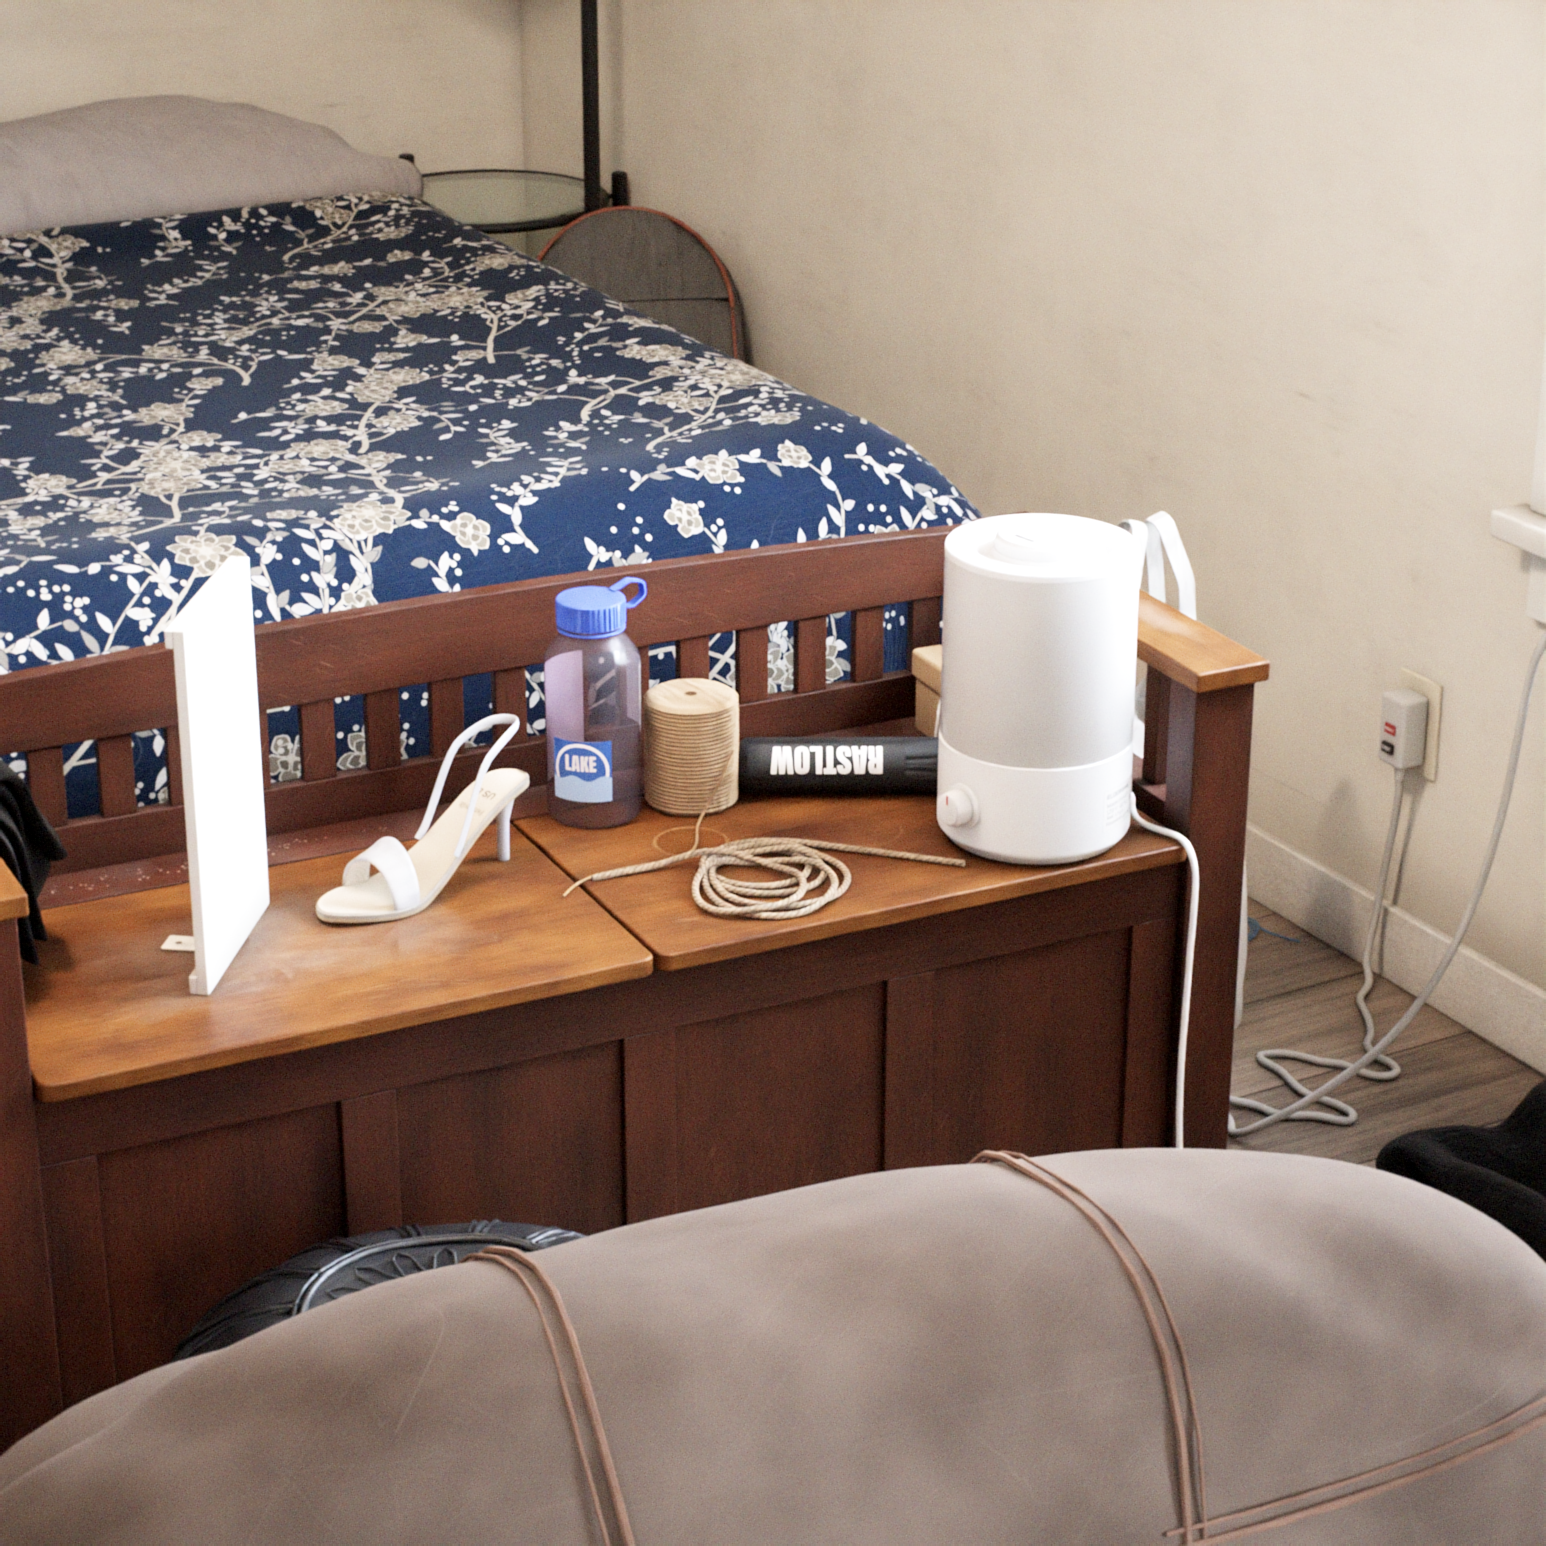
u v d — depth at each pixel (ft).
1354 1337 5.327
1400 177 12.076
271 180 15.911
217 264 14.885
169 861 10.333
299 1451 4.890
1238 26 12.723
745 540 11.902
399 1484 4.845
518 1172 9.884
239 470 12.137
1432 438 12.195
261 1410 4.979
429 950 9.763
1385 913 12.898
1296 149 12.561
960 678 10.186
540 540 11.577
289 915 9.979
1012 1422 5.072
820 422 12.418
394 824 10.599
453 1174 9.785
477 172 17.671
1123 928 10.596
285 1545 4.787
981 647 10.083
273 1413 4.964
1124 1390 5.136
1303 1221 5.463
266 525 11.340
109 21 16.983
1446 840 12.557
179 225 15.275
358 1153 9.589
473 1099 9.728
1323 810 13.186
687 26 16.482
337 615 10.384
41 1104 9.085
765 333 16.378
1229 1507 5.178
